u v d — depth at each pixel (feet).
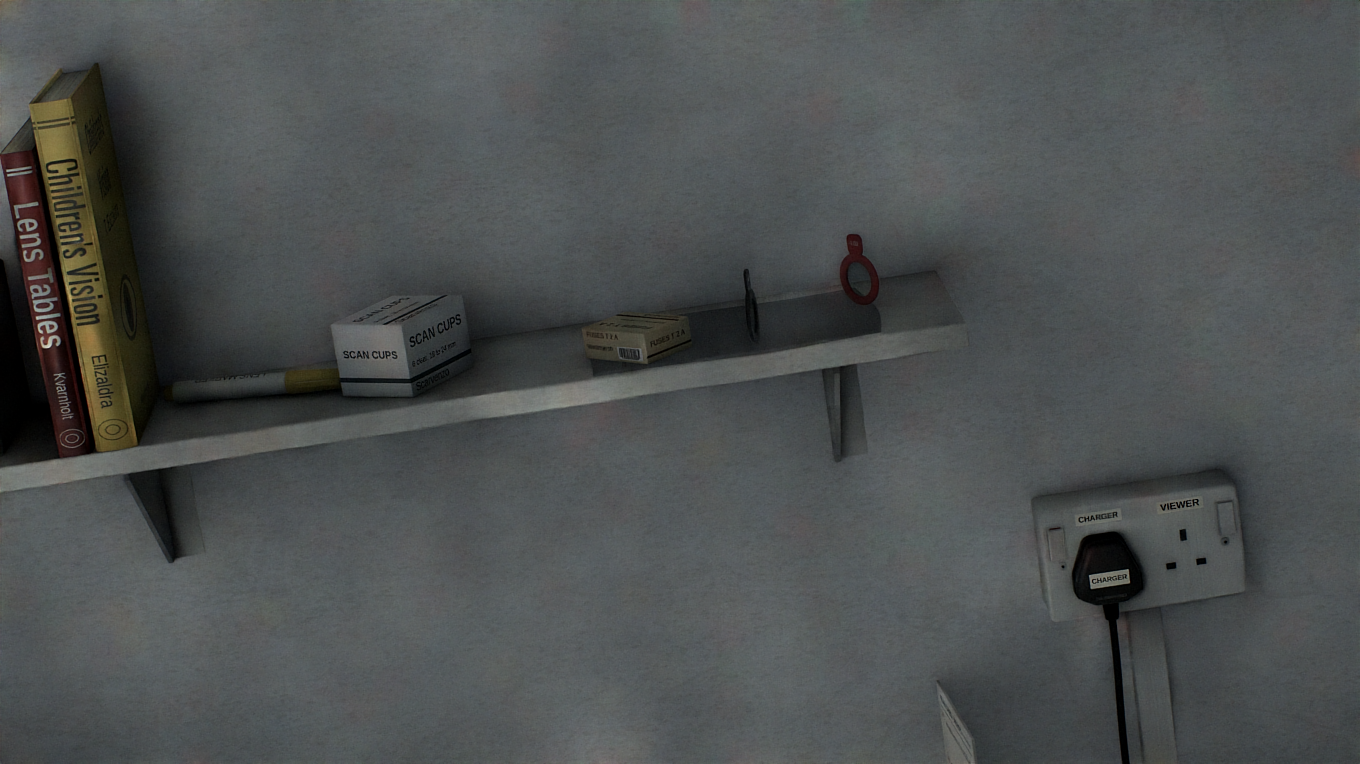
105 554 8.009
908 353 7.420
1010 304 7.981
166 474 7.954
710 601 8.125
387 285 7.883
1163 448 8.093
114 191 7.613
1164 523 7.989
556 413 7.985
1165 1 7.818
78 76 7.566
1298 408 8.087
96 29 7.694
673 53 7.783
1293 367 8.060
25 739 8.114
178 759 8.150
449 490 8.018
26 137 7.387
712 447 8.028
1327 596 8.212
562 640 8.129
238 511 8.001
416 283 7.886
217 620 8.066
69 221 7.241
